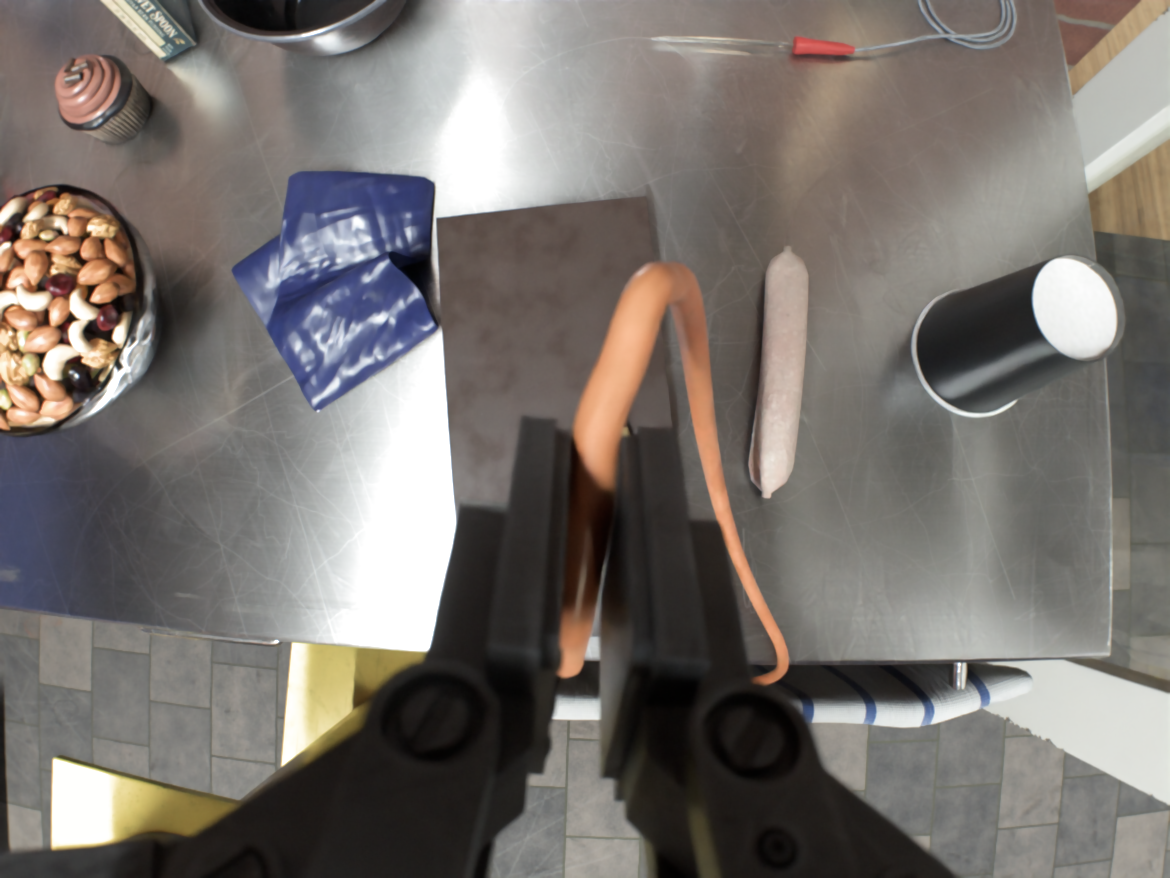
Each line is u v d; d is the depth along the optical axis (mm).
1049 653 415
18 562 438
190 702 1304
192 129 470
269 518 437
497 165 459
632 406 420
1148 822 1224
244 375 448
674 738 65
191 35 467
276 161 464
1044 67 459
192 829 593
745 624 423
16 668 1319
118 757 1294
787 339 413
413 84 468
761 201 452
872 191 451
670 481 84
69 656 1319
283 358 432
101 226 373
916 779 1255
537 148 460
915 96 458
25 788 1289
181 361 450
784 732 62
